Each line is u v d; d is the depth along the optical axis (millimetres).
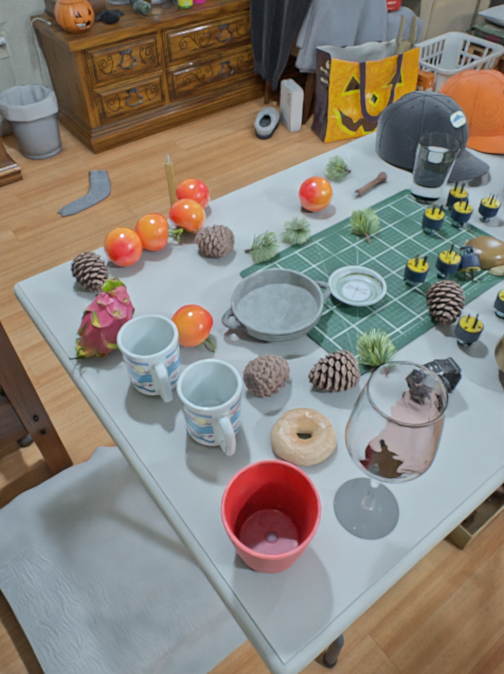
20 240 2227
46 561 1182
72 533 1208
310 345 834
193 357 819
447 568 1320
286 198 1110
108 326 778
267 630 563
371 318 869
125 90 2600
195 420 666
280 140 2788
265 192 1126
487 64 3060
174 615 1128
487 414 745
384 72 2548
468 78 1217
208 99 2922
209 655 1190
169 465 695
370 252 984
